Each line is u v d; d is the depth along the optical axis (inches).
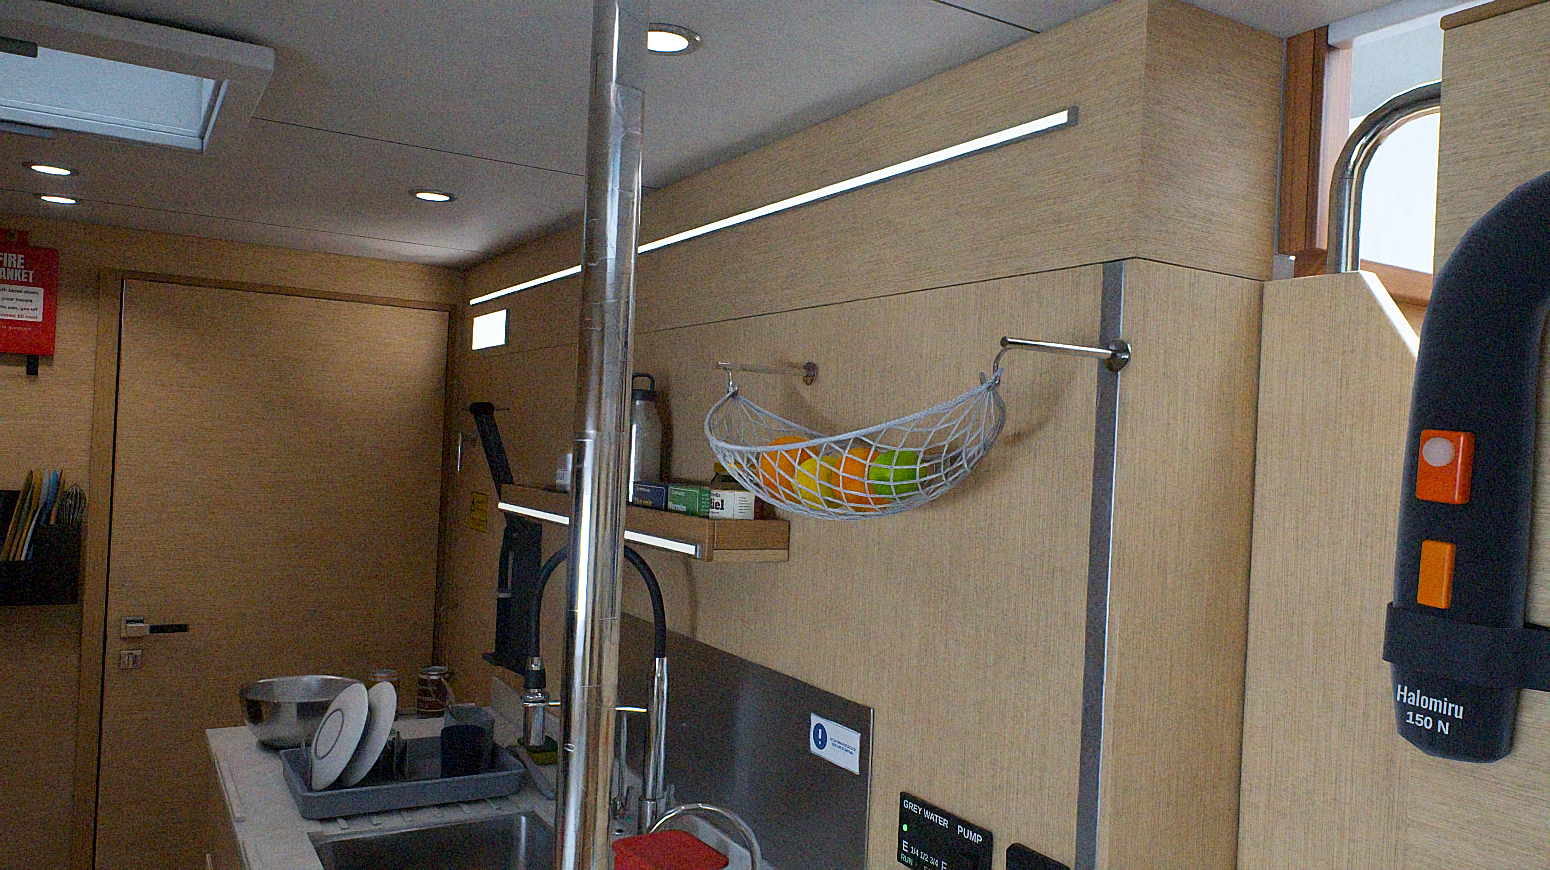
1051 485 43.23
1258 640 43.22
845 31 45.72
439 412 116.23
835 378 56.47
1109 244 41.22
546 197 80.32
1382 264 45.04
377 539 113.28
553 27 46.83
